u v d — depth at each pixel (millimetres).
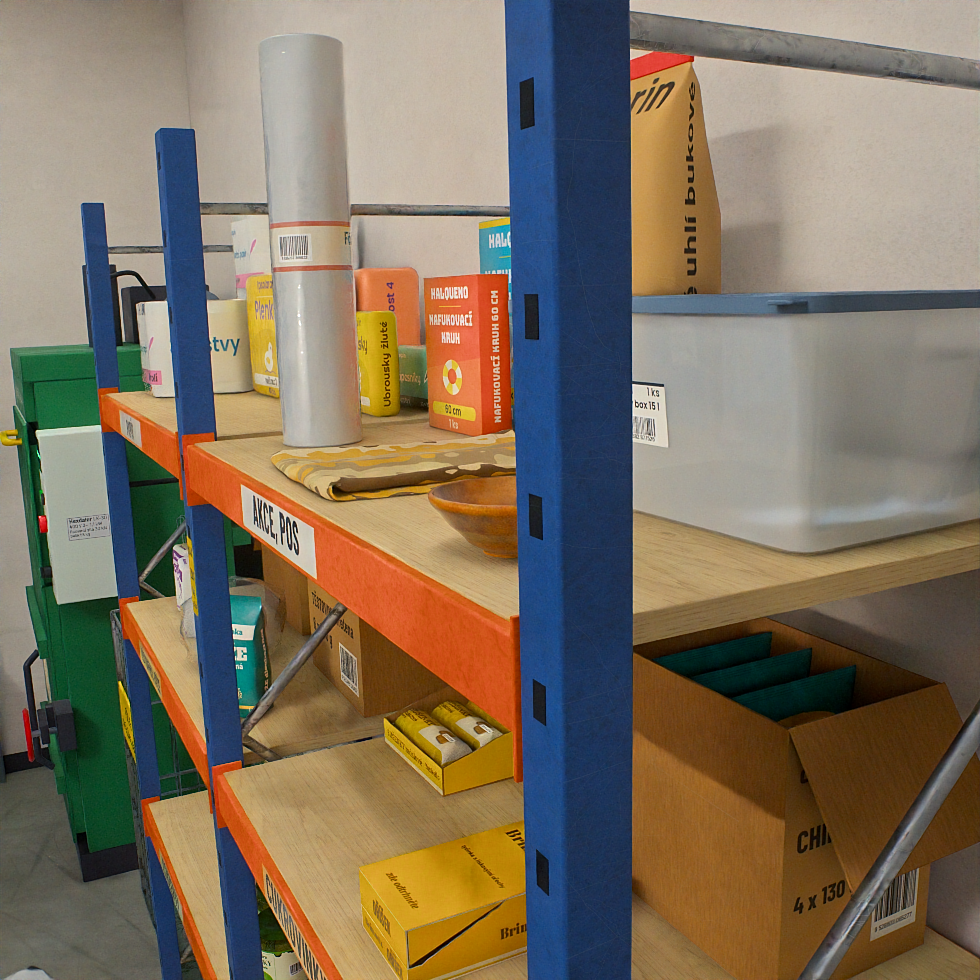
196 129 3889
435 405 1442
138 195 3932
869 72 567
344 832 1286
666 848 1068
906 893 996
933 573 702
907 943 1011
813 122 1138
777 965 925
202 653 1425
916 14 999
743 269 1271
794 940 929
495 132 1796
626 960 564
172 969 2506
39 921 3040
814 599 652
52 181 3783
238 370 2112
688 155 1064
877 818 869
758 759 920
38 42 3683
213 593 1416
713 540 752
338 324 1276
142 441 1726
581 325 485
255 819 1323
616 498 510
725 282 1304
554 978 557
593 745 528
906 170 1034
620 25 469
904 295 671
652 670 1056
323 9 2502
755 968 955
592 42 464
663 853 1074
